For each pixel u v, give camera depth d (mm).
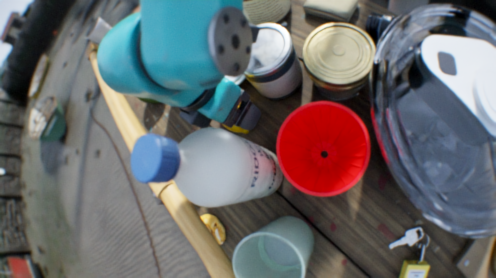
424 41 132
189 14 104
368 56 223
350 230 265
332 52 244
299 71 309
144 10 107
